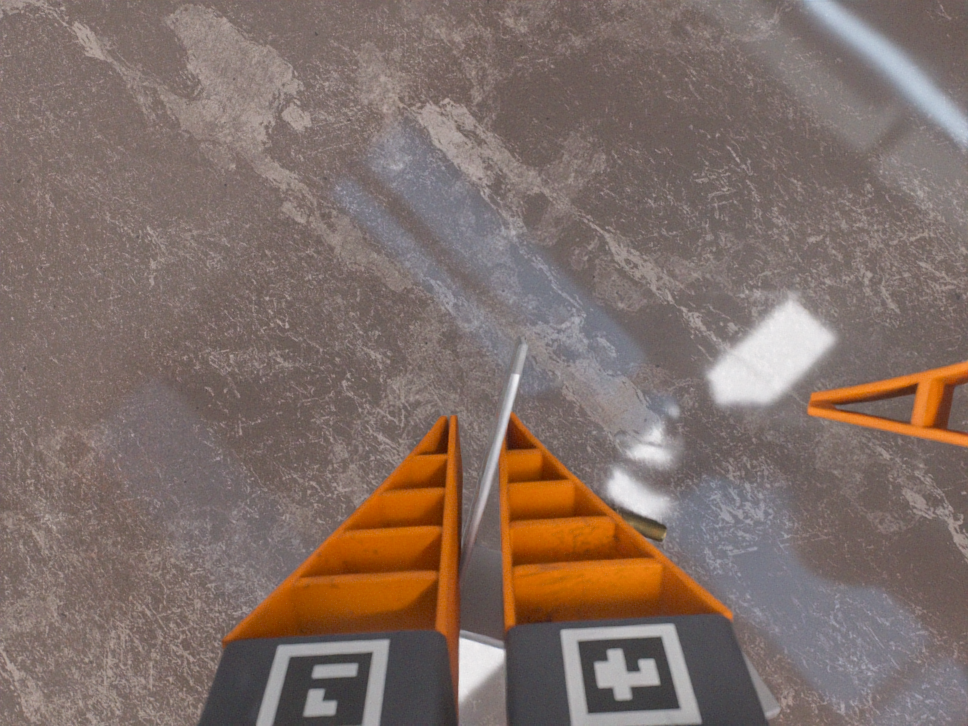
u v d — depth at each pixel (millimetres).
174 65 535
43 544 533
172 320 529
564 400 499
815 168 487
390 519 170
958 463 472
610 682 119
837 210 485
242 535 518
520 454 178
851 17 488
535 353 502
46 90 545
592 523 154
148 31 538
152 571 524
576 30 506
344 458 513
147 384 529
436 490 167
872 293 481
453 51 514
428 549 157
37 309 540
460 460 197
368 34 521
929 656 470
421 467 179
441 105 514
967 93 479
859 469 478
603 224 500
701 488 488
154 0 538
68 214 540
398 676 123
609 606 146
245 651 129
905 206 480
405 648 127
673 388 492
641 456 492
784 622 479
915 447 475
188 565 522
